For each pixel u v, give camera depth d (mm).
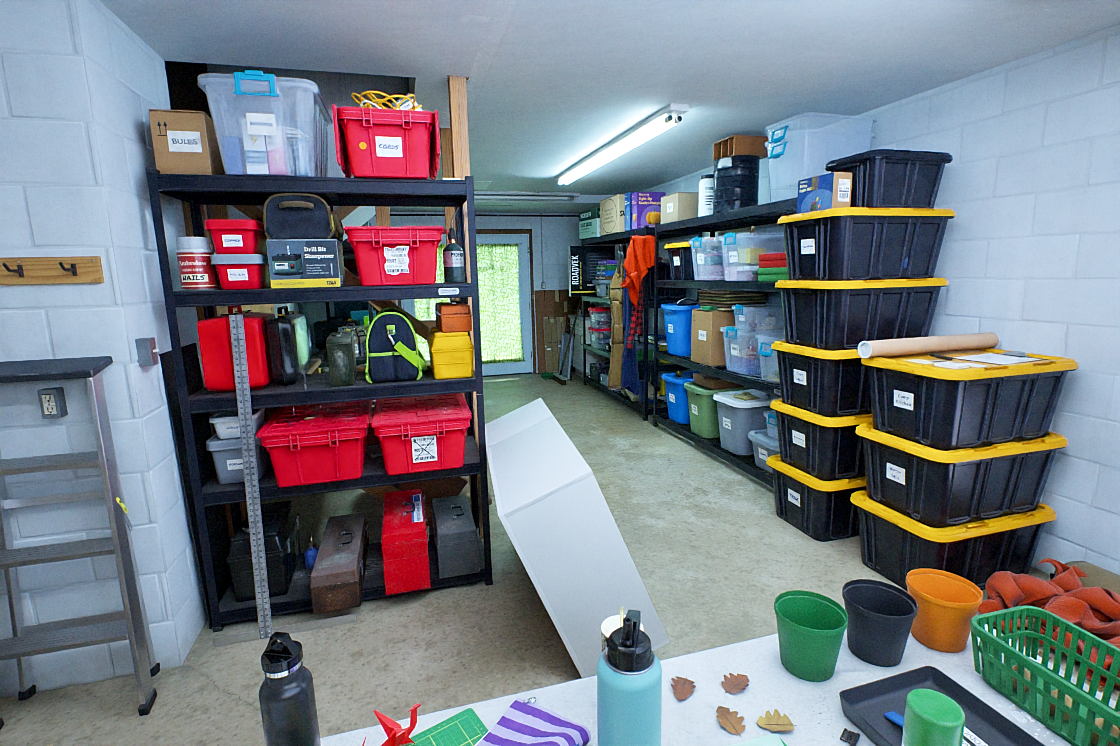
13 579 1916
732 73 2763
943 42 2425
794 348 3032
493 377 8134
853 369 2882
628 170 5372
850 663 1070
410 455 2443
